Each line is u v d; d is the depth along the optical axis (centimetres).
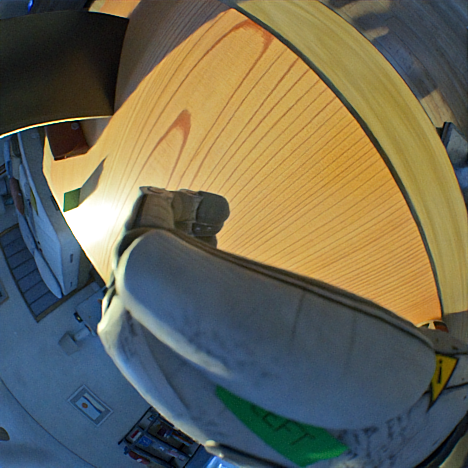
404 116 11.3
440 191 11.8
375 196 15.0
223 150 19.8
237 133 18.4
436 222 12.9
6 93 7.8
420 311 16.1
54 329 197.1
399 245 15.4
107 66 19.0
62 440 76.7
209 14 13.7
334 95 13.3
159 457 164.9
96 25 13.1
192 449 192.0
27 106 11.9
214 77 16.8
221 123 18.6
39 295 199.7
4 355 100.1
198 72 17.2
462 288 12.4
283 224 20.2
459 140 36.0
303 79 13.8
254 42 13.8
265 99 15.9
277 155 17.6
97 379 202.1
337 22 10.0
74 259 163.0
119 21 15.4
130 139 24.8
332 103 13.7
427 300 15.3
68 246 132.7
